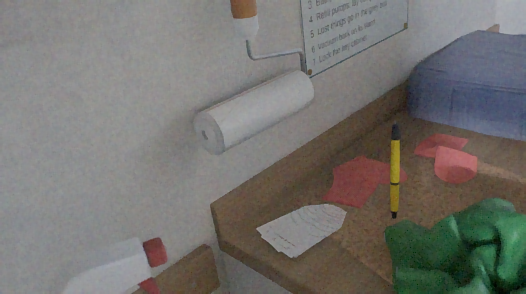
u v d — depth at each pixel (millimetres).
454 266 495
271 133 660
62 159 447
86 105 450
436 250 488
